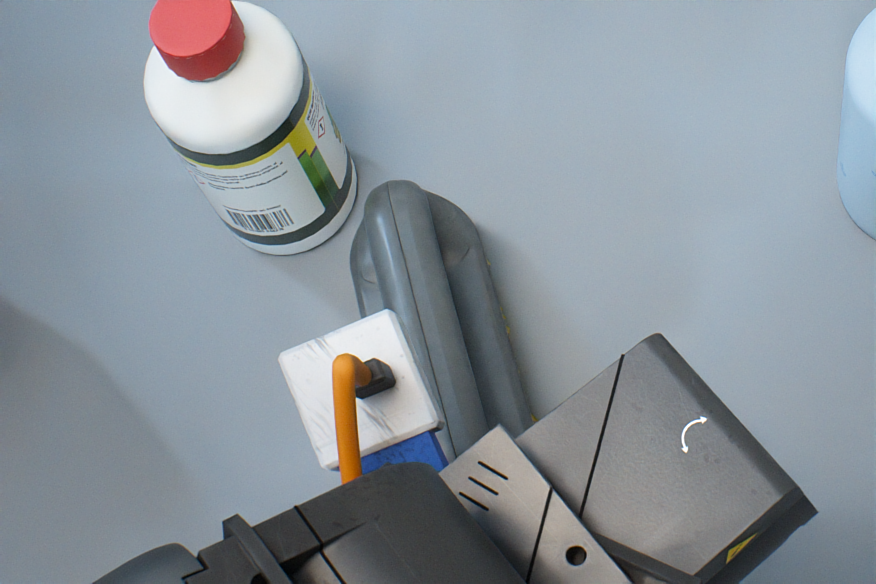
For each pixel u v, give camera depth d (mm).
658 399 392
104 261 697
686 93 726
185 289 688
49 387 665
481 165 713
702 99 723
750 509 376
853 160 640
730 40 739
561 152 714
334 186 675
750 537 383
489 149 717
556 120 723
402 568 313
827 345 657
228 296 685
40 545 624
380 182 711
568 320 670
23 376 668
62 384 665
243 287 687
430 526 324
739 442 384
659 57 737
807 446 634
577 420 393
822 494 622
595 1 755
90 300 687
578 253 687
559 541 365
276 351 670
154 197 714
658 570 363
